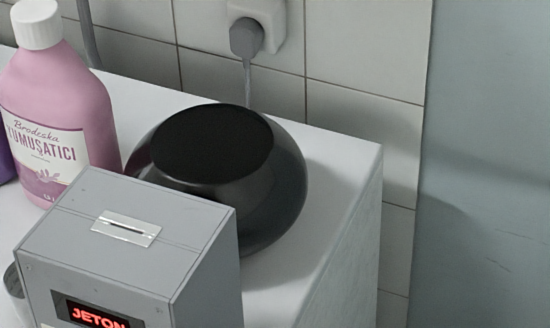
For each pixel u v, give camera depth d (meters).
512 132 1.253
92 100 1.030
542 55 1.168
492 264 1.408
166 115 1.280
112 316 0.786
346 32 1.248
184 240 0.798
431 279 1.476
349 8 1.224
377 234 1.324
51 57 1.009
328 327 1.171
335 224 1.126
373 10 1.212
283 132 1.082
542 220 1.323
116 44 1.418
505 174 1.299
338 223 1.128
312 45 1.282
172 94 1.316
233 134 1.056
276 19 1.239
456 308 1.494
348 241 1.169
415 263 1.468
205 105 1.095
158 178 1.006
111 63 1.446
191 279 0.770
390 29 1.219
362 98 1.303
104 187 0.846
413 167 1.343
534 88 1.200
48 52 1.006
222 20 1.314
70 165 1.063
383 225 1.434
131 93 1.316
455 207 1.369
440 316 1.519
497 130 1.260
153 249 0.789
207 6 1.310
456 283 1.461
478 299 1.463
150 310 0.762
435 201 1.377
